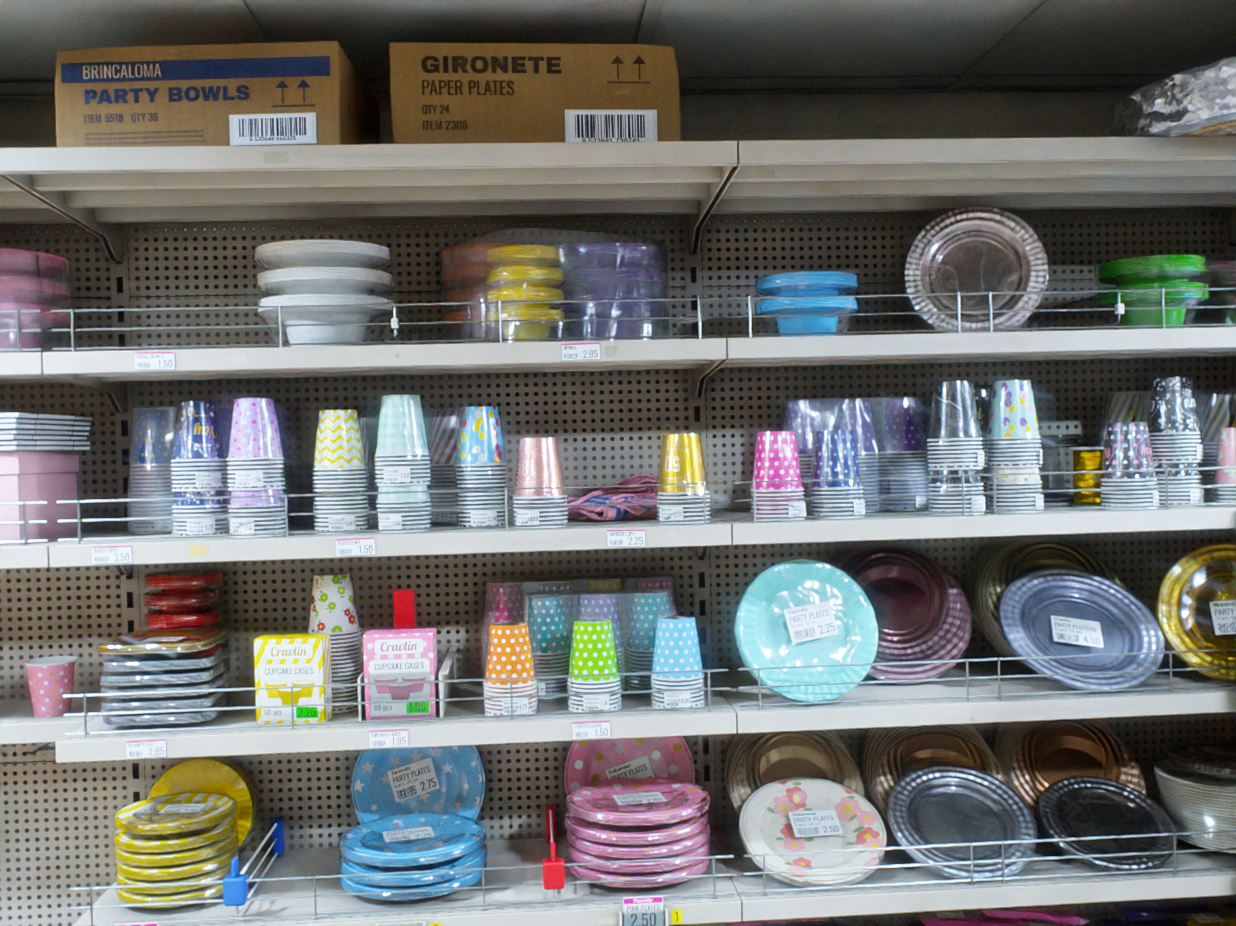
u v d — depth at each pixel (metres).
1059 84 2.259
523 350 1.813
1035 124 2.292
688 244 2.180
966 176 1.831
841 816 2.026
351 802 2.150
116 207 1.976
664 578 2.153
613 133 1.780
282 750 1.795
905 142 1.707
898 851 2.050
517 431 2.232
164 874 1.845
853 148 1.702
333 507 1.856
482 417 1.896
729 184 1.921
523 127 1.767
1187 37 2.014
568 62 1.774
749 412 2.191
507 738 1.817
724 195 1.925
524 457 1.868
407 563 2.152
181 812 1.959
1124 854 1.904
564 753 2.175
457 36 1.918
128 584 2.119
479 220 2.155
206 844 1.948
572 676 1.842
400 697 1.840
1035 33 1.974
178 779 2.083
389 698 1.838
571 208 2.029
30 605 2.109
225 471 1.898
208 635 1.903
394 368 1.905
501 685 1.853
